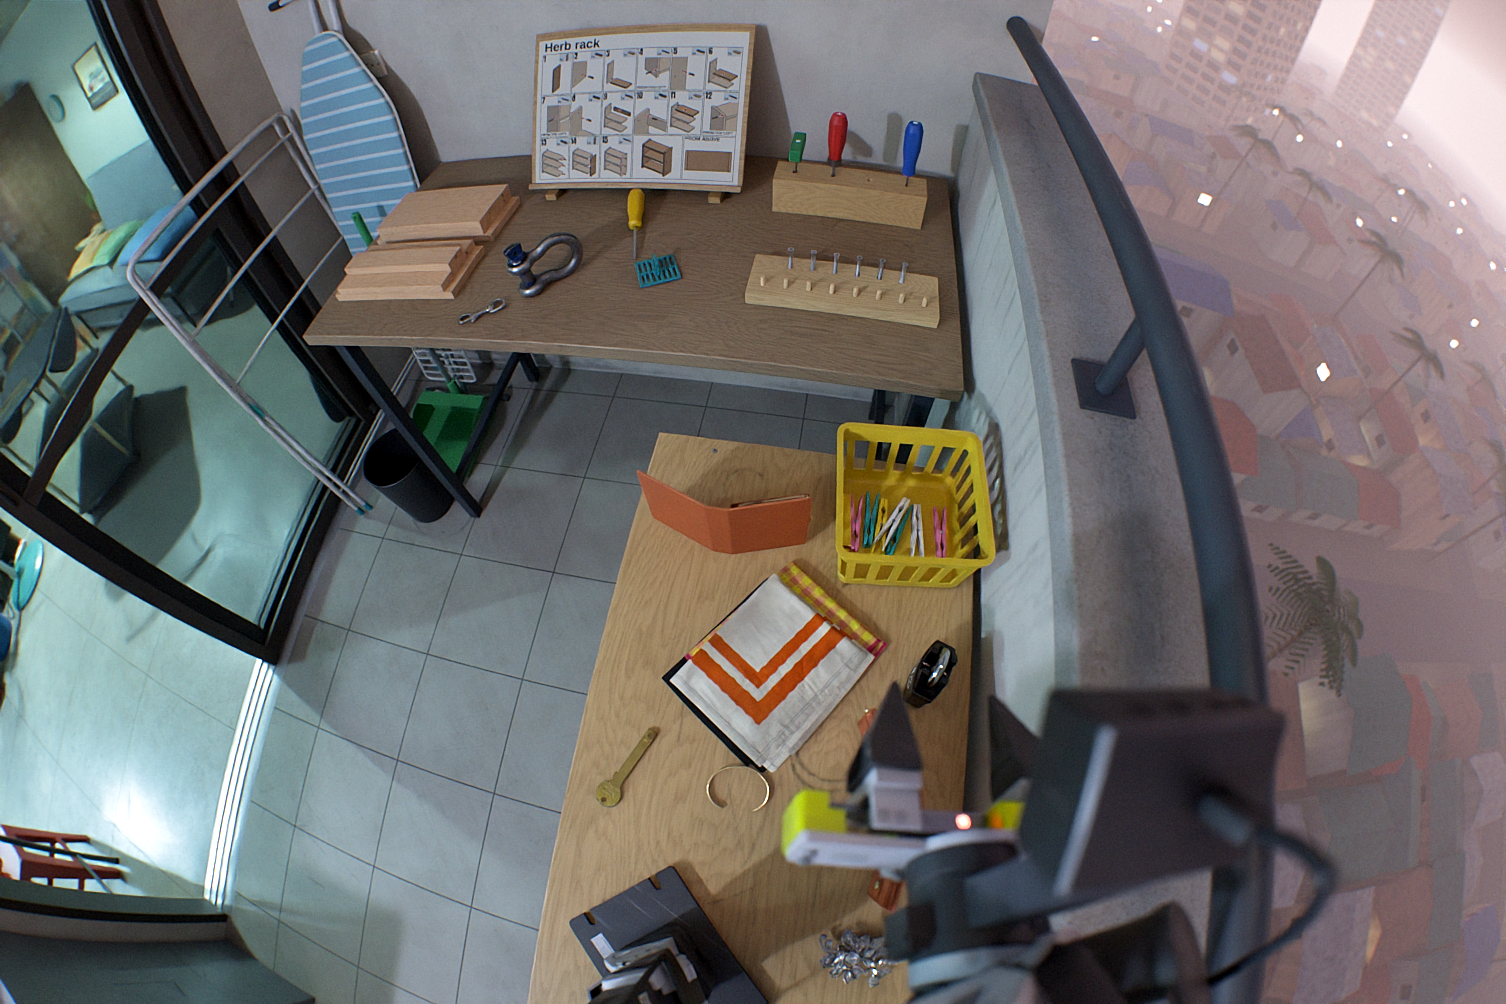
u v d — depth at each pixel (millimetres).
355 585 1495
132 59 487
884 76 936
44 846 641
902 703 290
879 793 244
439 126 1091
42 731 1078
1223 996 177
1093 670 384
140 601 1410
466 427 1758
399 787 1237
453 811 1223
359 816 1188
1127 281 429
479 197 996
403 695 1354
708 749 591
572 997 457
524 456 1709
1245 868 207
